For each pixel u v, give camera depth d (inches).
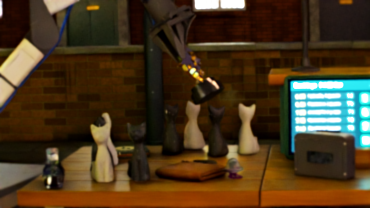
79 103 362.21
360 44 345.07
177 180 74.60
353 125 78.79
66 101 362.97
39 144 358.34
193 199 70.21
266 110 353.12
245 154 85.68
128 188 71.95
